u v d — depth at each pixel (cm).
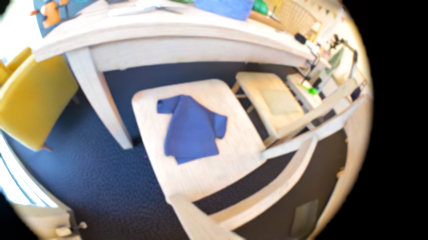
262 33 27.3
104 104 38.1
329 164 68.3
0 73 18.9
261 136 91.5
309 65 52.5
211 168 32.8
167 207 55.8
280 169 72.5
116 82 110.7
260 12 50.7
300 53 36.4
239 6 27.2
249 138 40.0
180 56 33.7
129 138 70.3
